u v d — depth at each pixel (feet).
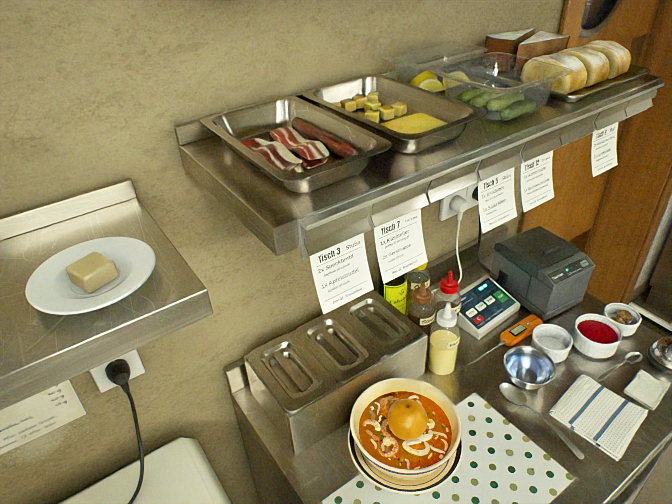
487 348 3.698
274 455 3.049
